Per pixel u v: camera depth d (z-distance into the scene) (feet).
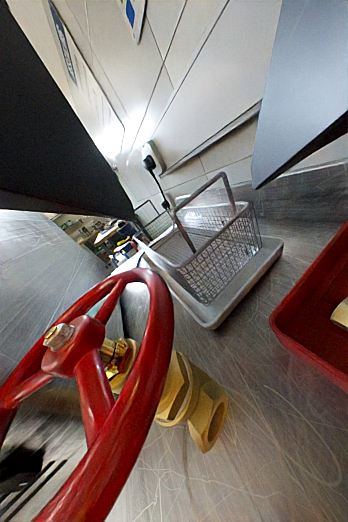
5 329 0.305
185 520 0.279
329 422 0.280
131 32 0.788
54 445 0.321
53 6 1.157
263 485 0.266
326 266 0.455
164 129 0.975
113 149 2.423
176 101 0.760
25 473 0.287
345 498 0.224
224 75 0.531
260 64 0.445
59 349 0.173
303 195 0.643
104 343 0.212
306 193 0.629
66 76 1.914
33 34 1.881
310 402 0.308
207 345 0.508
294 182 0.636
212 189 1.116
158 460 0.359
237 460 0.301
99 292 0.315
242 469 0.290
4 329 0.304
